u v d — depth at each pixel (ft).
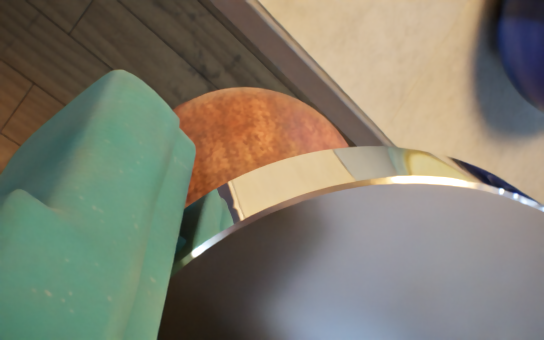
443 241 0.259
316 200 0.249
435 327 0.265
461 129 1.744
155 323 0.213
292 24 1.386
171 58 4.283
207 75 4.450
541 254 0.265
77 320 0.183
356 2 1.456
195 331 0.252
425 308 0.263
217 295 0.251
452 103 1.700
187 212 0.277
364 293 0.258
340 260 0.254
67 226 0.202
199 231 0.257
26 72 3.841
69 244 0.197
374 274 0.257
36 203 0.198
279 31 1.378
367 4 1.473
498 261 0.263
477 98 1.743
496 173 1.869
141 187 0.249
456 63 1.668
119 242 0.217
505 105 1.809
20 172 0.268
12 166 0.284
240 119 0.494
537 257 0.265
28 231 0.189
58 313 0.180
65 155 0.249
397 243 0.256
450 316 0.265
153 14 4.141
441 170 0.265
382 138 1.610
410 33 1.562
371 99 1.555
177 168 0.282
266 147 0.476
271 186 0.263
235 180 0.280
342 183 0.251
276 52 1.483
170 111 0.301
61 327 0.177
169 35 4.234
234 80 4.568
